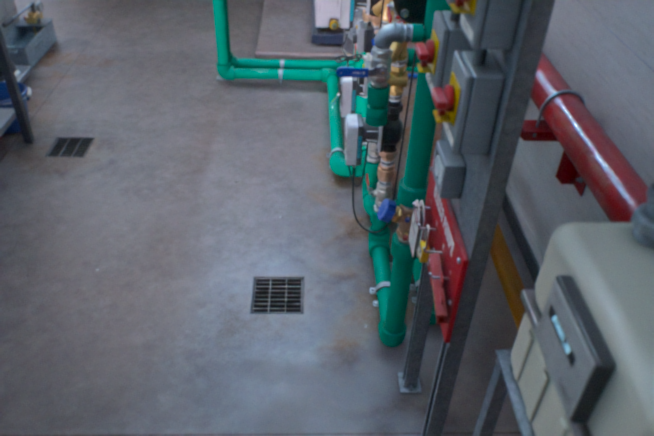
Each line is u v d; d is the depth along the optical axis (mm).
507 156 1063
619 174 1450
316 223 2632
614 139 1787
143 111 3380
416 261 2312
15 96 2902
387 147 2139
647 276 854
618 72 1768
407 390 1947
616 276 852
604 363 759
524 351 1059
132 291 2263
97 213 2630
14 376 1942
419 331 1790
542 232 2319
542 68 1935
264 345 2084
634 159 1677
